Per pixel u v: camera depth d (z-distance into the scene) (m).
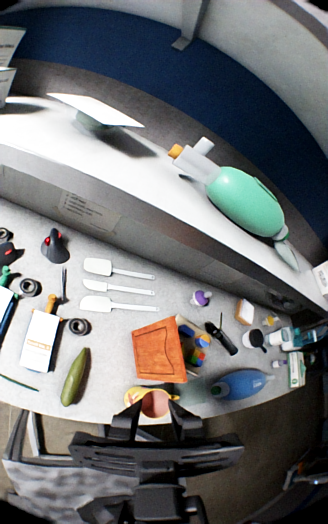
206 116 0.308
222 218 0.308
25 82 0.203
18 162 0.151
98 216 0.552
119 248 0.667
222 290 0.862
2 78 0.101
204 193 0.331
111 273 0.591
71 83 0.237
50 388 0.302
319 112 0.163
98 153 0.218
